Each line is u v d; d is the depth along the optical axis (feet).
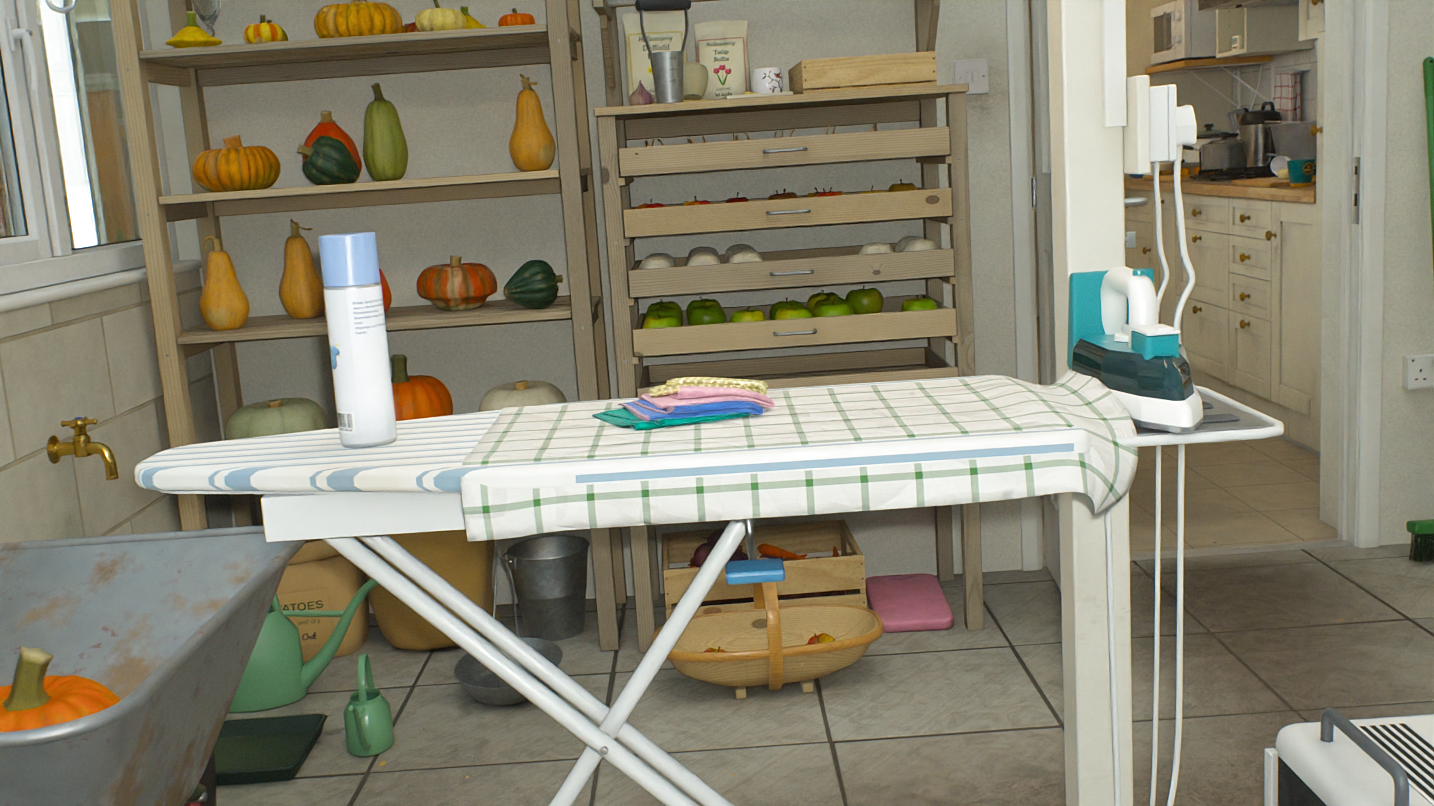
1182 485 5.563
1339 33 12.162
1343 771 4.789
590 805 8.365
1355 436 12.171
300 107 11.550
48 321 9.012
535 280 10.626
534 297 10.663
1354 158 11.839
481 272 11.050
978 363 11.993
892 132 10.130
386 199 11.520
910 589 11.679
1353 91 11.780
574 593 11.244
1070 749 5.915
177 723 5.685
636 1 10.198
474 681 10.375
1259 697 9.267
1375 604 10.866
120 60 10.135
